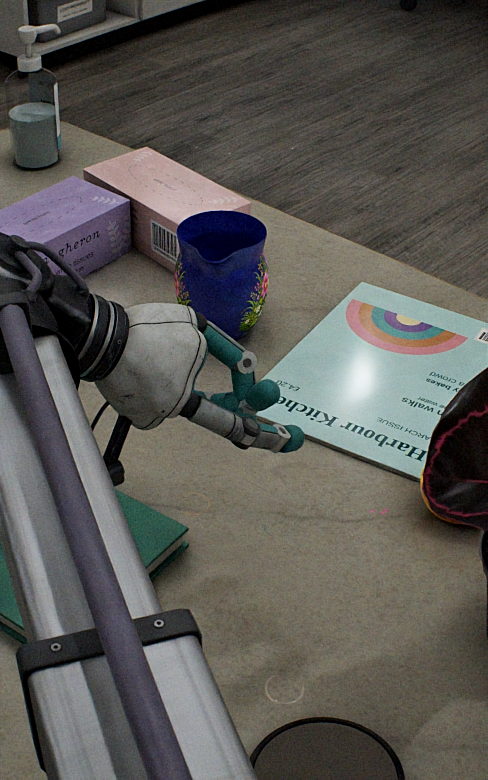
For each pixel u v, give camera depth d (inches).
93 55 161.29
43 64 155.89
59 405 24.60
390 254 115.94
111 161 56.61
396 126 142.07
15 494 22.28
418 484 41.62
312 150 135.63
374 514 40.31
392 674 34.45
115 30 163.54
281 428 33.98
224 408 32.64
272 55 161.80
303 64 159.06
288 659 34.93
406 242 118.02
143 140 137.29
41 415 21.46
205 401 32.26
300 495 41.07
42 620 19.65
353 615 36.44
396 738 32.47
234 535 39.37
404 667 34.68
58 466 20.29
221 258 49.82
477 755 31.93
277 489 41.32
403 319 50.03
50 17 153.57
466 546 39.03
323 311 50.83
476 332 49.32
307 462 42.55
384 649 35.28
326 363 47.27
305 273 53.42
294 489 41.33
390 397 45.47
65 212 52.21
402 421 44.24
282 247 55.35
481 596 37.12
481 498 30.27
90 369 31.28
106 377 31.77
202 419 32.22
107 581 18.06
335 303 51.38
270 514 40.25
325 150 135.71
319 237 56.21
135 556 21.01
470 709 33.32
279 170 131.04
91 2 158.37
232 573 37.90
